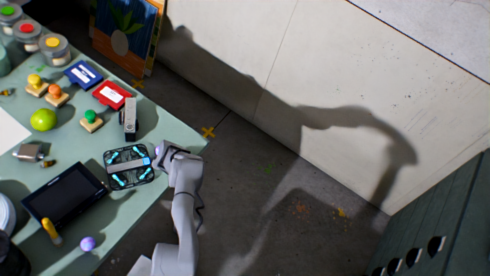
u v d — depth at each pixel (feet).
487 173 5.083
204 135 7.750
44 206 3.518
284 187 7.511
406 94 5.633
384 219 7.598
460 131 5.550
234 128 7.989
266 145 7.933
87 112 3.979
